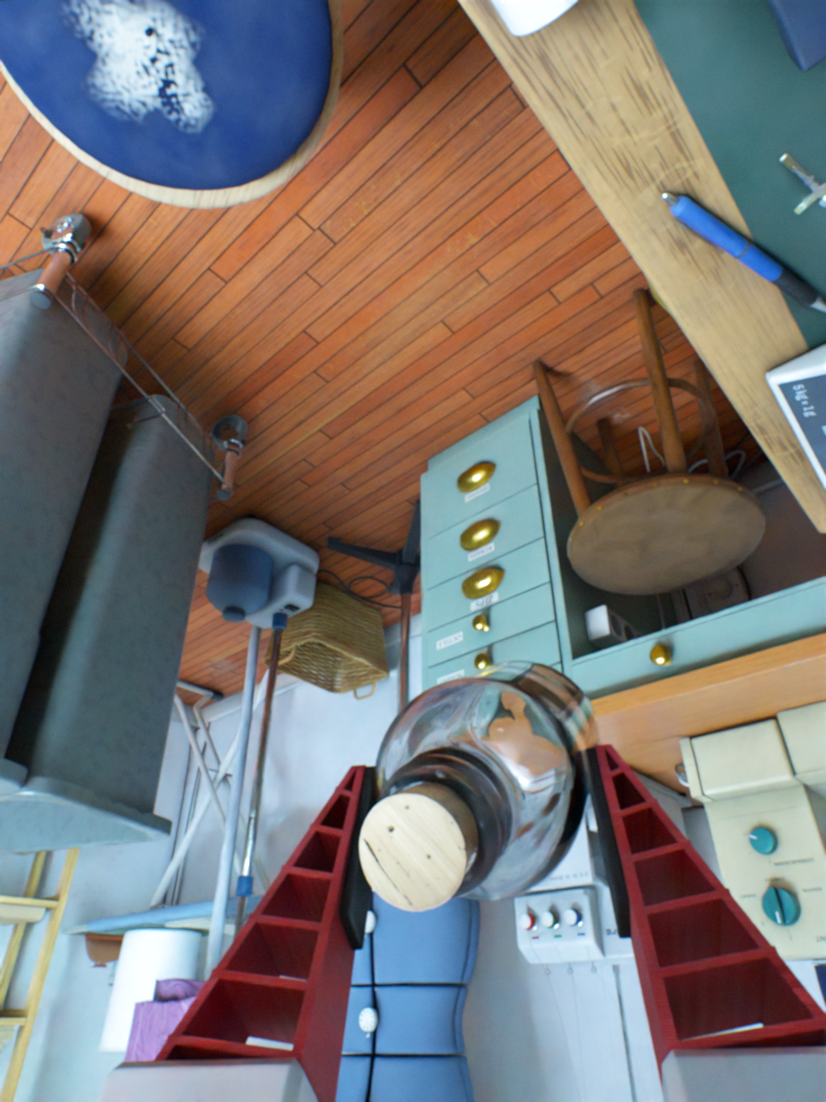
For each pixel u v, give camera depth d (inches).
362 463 64.24
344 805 5.18
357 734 86.85
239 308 50.19
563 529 49.54
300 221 44.73
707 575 46.35
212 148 22.43
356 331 51.91
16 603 33.85
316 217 44.52
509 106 39.11
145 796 39.55
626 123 12.70
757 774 36.46
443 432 60.88
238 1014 4.07
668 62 11.88
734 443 62.11
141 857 99.03
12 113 39.35
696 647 36.87
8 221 44.68
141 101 21.23
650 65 11.93
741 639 35.41
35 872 85.61
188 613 47.64
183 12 19.47
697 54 11.78
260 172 23.43
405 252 46.55
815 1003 3.25
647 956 3.59
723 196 13.84
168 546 46.61
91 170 42.01
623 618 51.85
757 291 15.65
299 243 46.00
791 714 36.53
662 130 12.80
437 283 48.53
